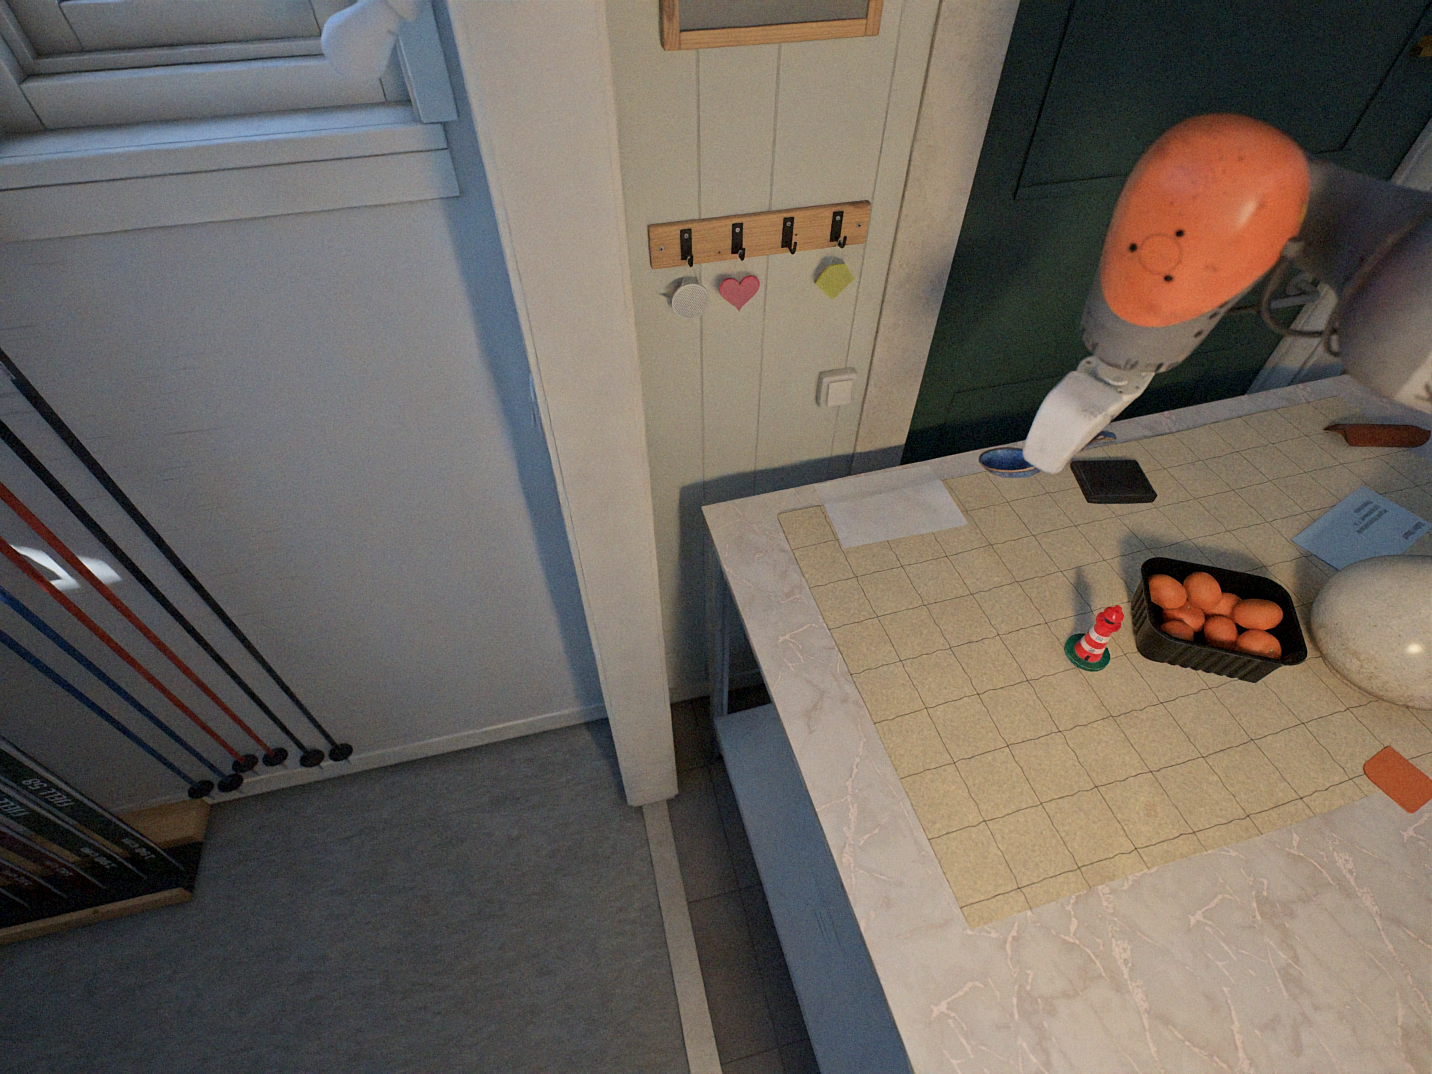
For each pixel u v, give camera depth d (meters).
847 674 0.995
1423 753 0.915
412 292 0.982
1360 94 1.182
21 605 1.143
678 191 0.968
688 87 0.880
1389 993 0.747
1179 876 0.822
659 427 1.256
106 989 1.516
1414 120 1.244
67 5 0.792
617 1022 1.476
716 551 1.156
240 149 0.805
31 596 1.200
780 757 1.610
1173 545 1.142
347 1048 1.448
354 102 0.874
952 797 0.878
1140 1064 0.708
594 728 1.904
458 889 1.644
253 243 0.891
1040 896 0.805
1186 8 1.016
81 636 1.290
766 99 0.911
